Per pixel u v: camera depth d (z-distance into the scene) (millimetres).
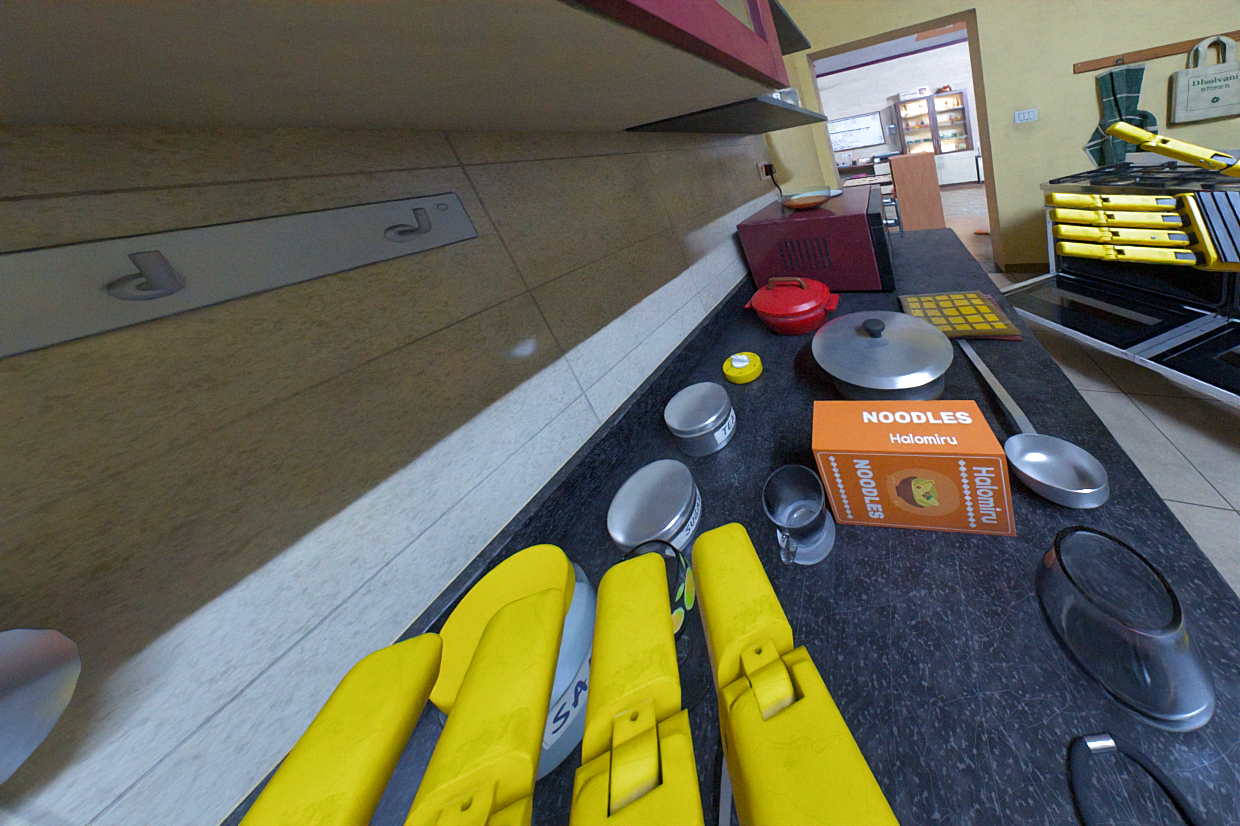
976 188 4980
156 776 176
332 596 235
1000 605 257
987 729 206
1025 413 415
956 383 482
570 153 479
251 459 216
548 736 212
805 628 262
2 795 149
